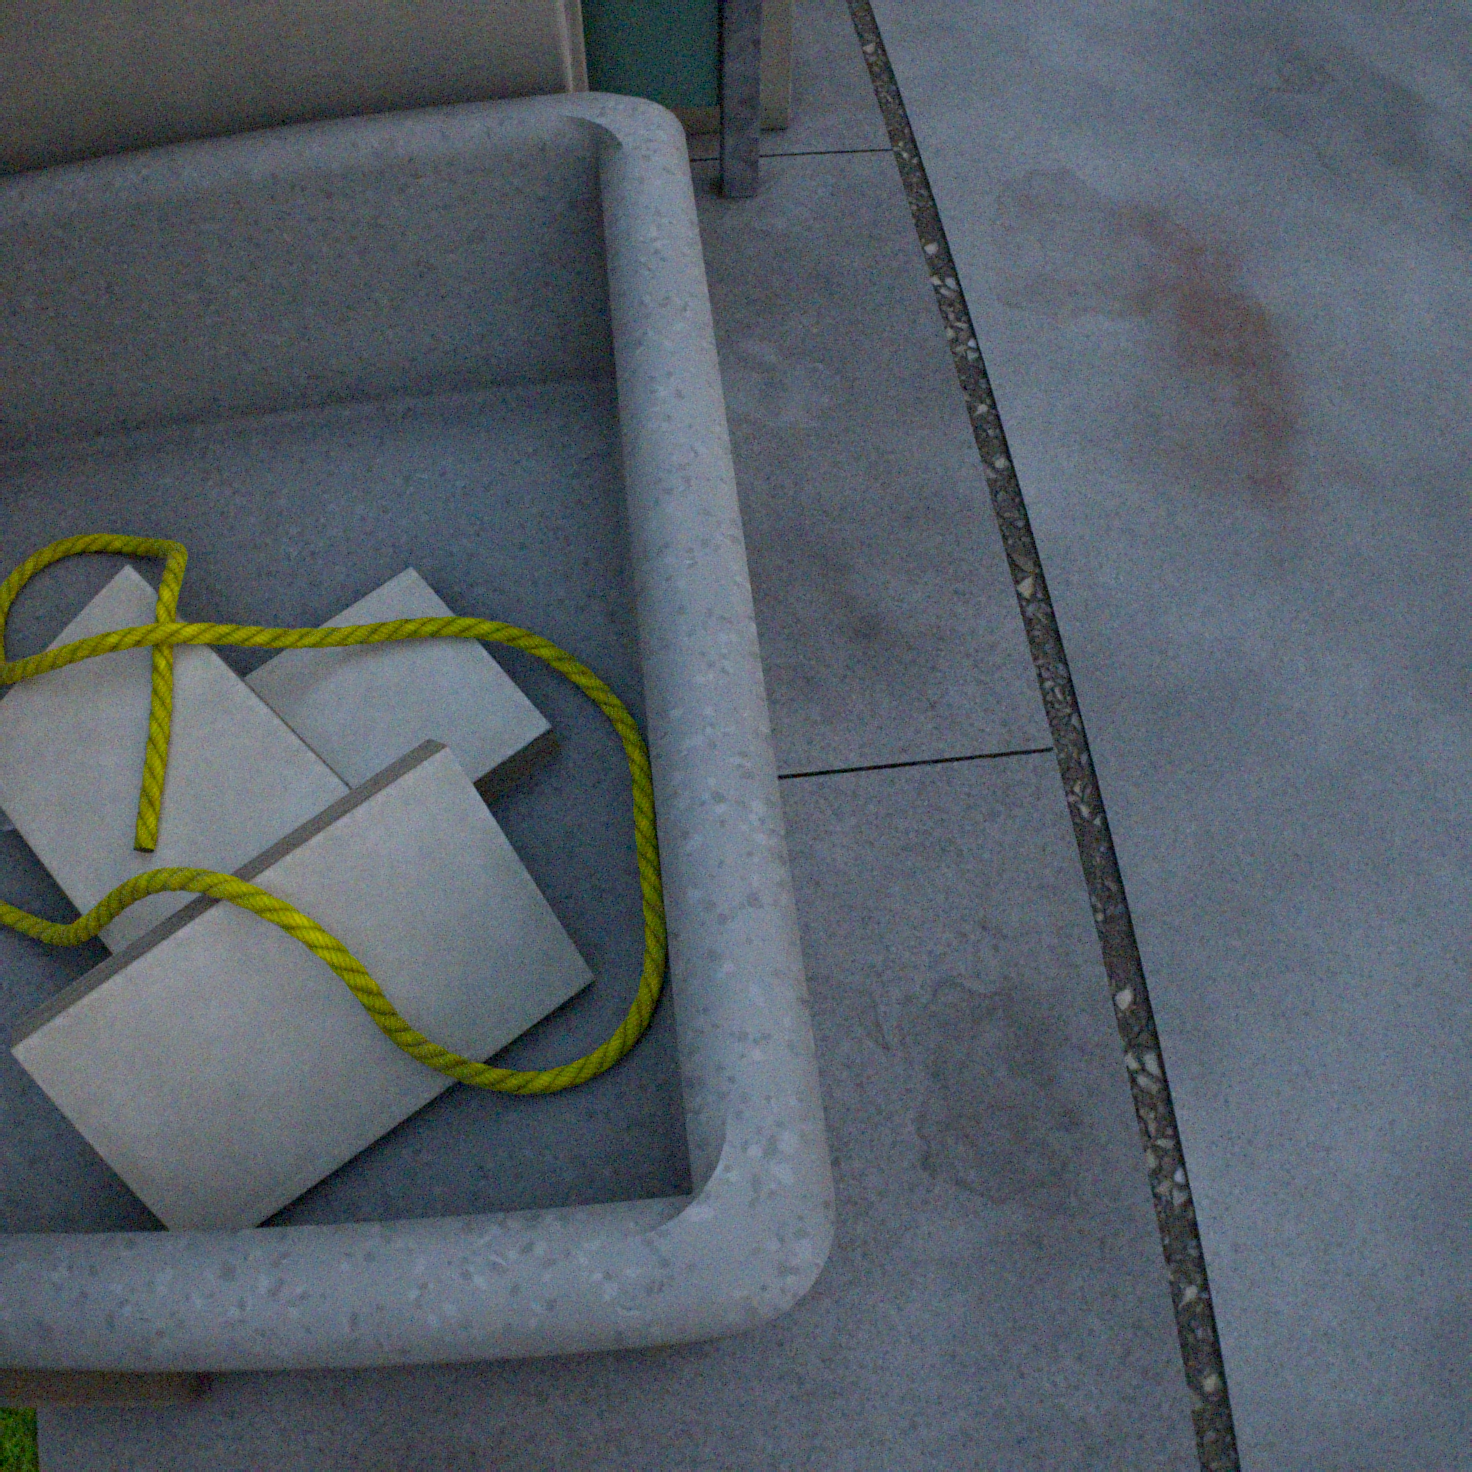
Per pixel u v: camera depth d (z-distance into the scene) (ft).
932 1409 2.682
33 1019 1.290
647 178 1.521
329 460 1.937
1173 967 3.150
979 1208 2.888
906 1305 2.789
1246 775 3.392
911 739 3.434
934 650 3.558
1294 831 3.318
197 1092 1.339
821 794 3.360
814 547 3.708
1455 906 3.218
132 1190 1.322
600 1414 2.675
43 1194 1.437
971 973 3.145
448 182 1.617
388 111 1.660
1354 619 3.623
